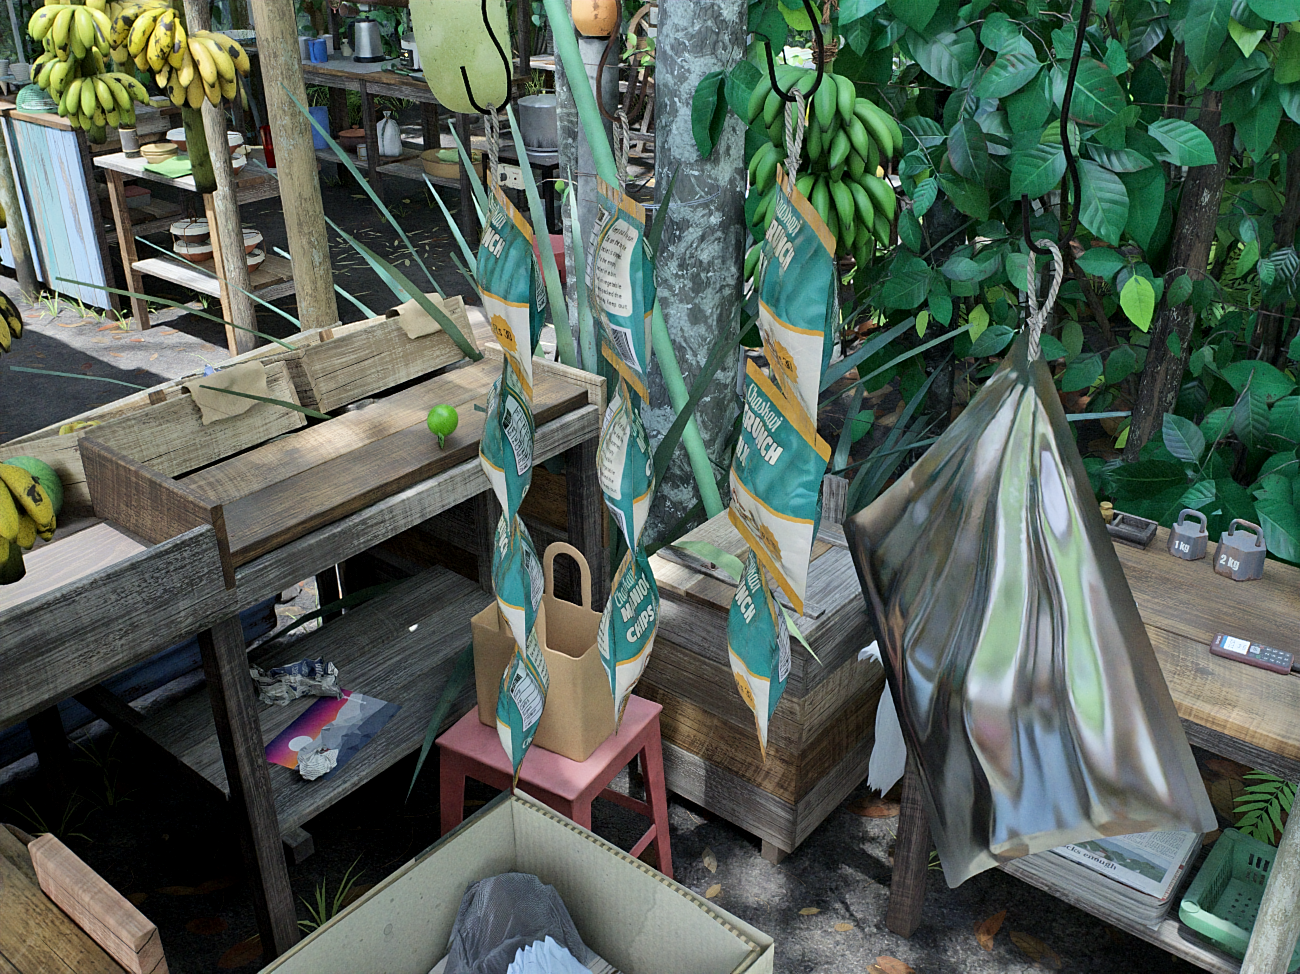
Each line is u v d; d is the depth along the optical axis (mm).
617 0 554
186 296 5761
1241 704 1736
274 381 2237
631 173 7936
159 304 5660
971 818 585
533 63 8630
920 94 3009
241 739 1937
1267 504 2563
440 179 6533
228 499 1988
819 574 2436
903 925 2350
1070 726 478
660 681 2549
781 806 2454
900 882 2313
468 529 2827
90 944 961
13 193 5441
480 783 2752
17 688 1576
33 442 2100
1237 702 1740
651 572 714
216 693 1901
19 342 5227
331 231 6738
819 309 506
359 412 2294
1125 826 468
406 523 2086
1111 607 462
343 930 783
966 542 541
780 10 2777
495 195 649
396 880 809
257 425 2208
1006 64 2538
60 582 1789
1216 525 2604
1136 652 452
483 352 3398
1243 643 1845
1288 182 2913
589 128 2647
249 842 2035
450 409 2154
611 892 849
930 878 2497
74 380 4849
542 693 814
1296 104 2314
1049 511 481
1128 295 2510
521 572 718
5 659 1551
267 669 2525
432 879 839
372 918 802
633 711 2273
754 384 604
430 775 2777
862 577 675
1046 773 510
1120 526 2178
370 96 6630
